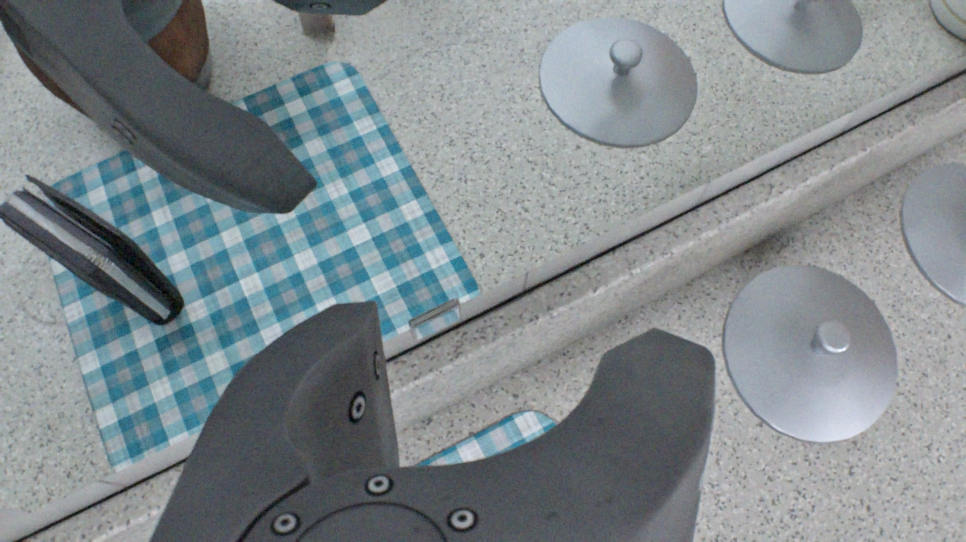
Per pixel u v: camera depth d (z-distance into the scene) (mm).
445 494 111
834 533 397
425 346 345
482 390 428
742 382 321
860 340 326
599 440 121
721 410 425
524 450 119
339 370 158
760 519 401
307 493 112
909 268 464
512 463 117
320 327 170
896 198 485
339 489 113
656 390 138
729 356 326
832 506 403
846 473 411
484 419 422
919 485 408
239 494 113
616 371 144
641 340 161
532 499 109
